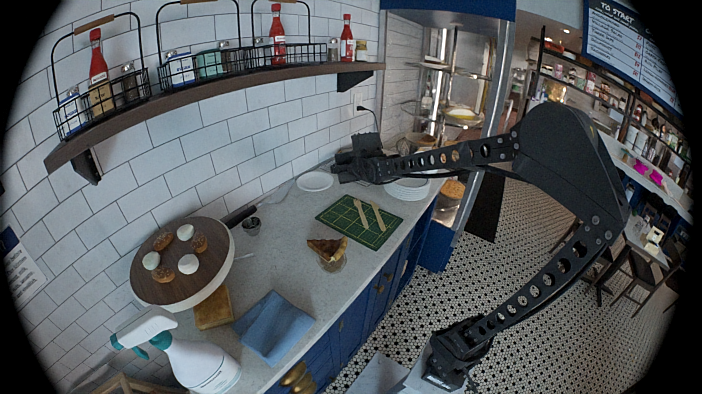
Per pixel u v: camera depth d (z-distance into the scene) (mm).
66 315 265
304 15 645
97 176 339
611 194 98
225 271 439
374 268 593
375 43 1013
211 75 384
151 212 505
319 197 853
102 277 392
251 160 741
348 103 1042
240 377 347
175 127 488
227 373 304
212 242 491
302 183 910
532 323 1171
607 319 949
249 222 698
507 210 2251
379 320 1186
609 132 1830
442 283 1546
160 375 605
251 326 438
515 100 7381
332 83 904
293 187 907
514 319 232
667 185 1089
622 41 827
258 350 394
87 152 299
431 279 1581
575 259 152
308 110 862
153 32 325
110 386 297
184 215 598
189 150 547
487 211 2229
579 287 1309
